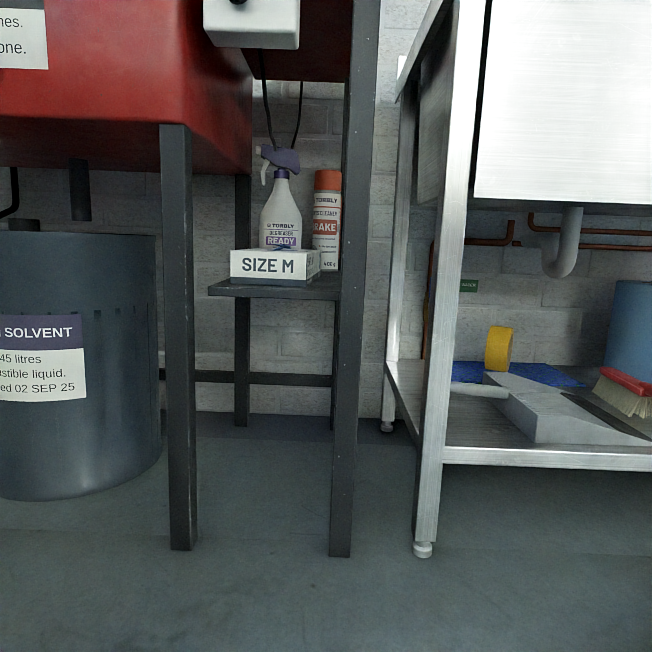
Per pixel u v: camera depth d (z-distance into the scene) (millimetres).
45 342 815
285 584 684
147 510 851
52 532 779
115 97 611
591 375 1147
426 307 1236
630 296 1056
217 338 1293
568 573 730
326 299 693
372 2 592
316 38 868
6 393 828
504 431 780
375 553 759
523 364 1210
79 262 816
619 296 1086
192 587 671
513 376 971
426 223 1227
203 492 918
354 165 630
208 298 1273
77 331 833
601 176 621
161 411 1322
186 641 582
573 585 705
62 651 561
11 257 781
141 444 973
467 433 766
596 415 855
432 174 879
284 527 817
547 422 733
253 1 574
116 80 607
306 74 1062
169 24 594
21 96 612
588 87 601
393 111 1176
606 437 740
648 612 658
